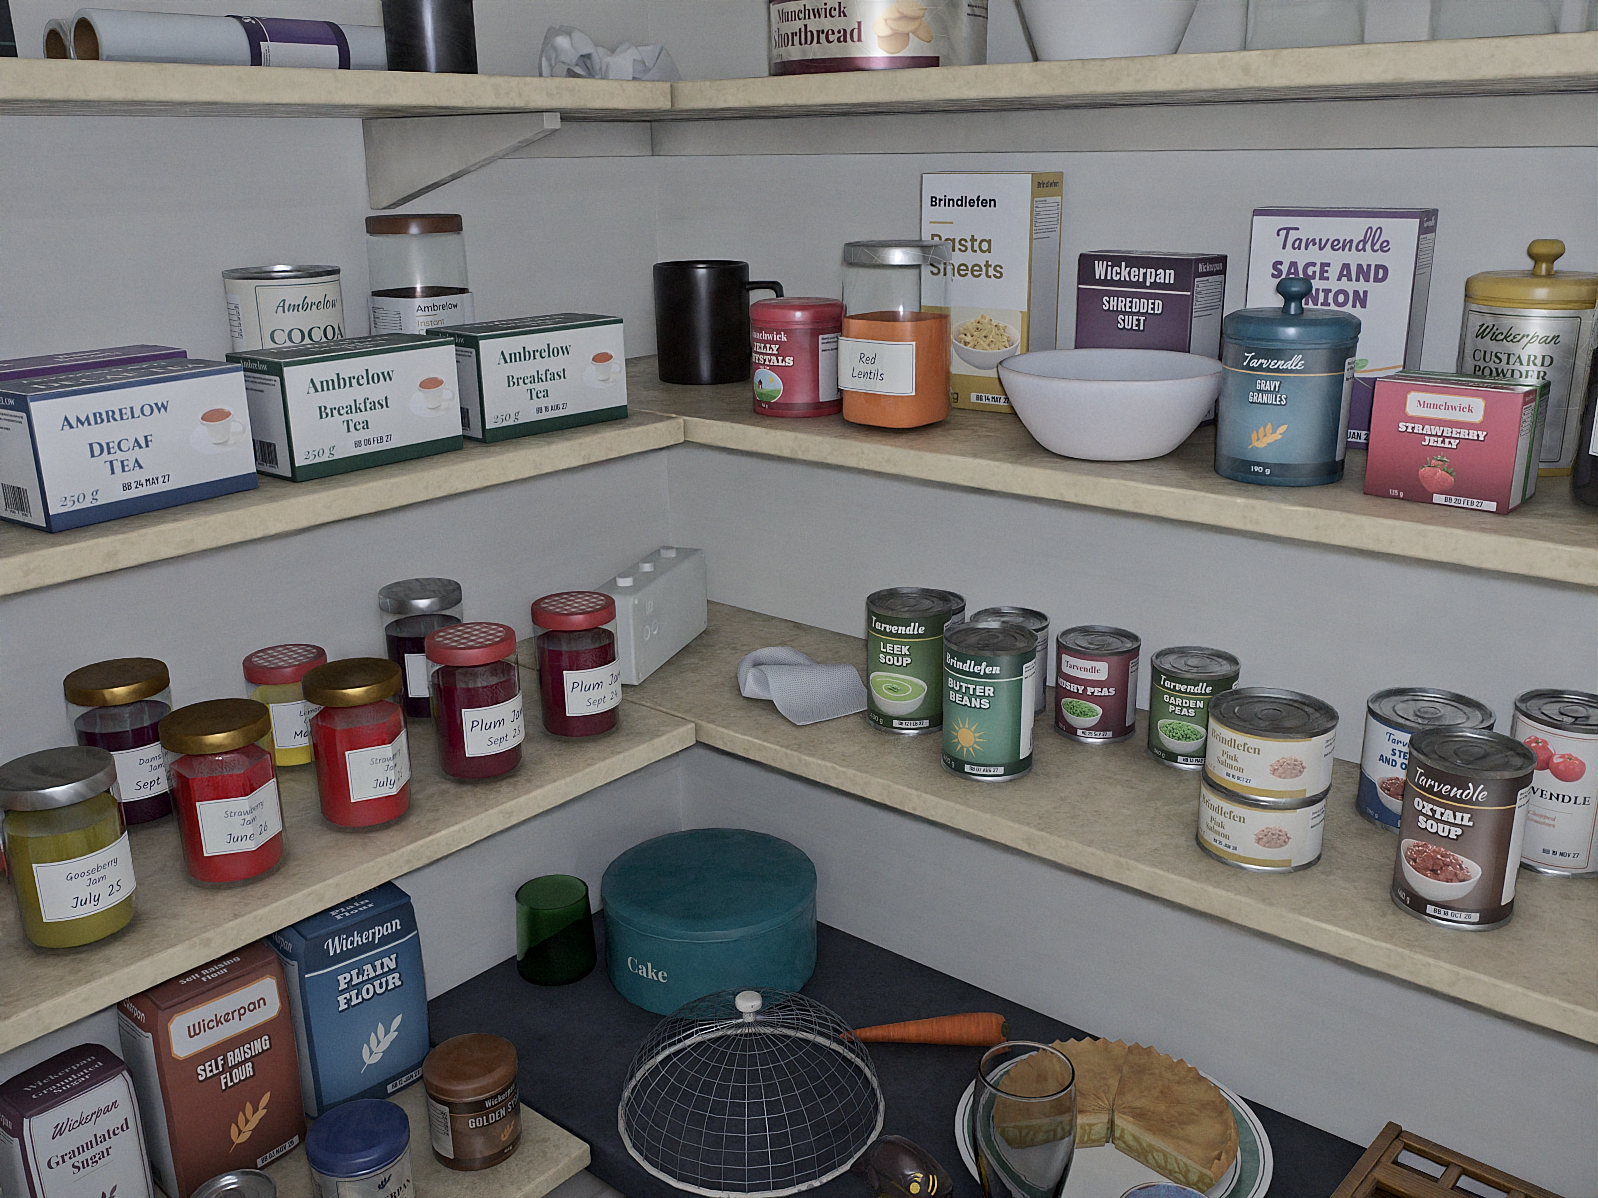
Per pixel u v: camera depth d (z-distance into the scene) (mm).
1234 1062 1308
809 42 1066
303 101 872
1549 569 781
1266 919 945
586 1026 1424
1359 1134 1244
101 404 849
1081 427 965
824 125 1322
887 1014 1437
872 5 1040
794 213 1398
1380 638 1126
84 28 995
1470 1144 1180
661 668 1390
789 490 1490
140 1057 1155
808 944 1484
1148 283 1076
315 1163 1118
